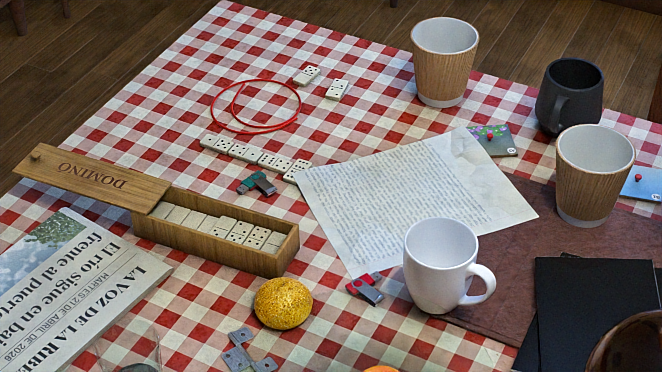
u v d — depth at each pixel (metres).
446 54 1.482
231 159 1.479
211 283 1.298
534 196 1.410
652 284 1.247
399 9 3.183
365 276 1.293
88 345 1.220
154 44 3.048
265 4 3.210
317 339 1.229
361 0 3.224
